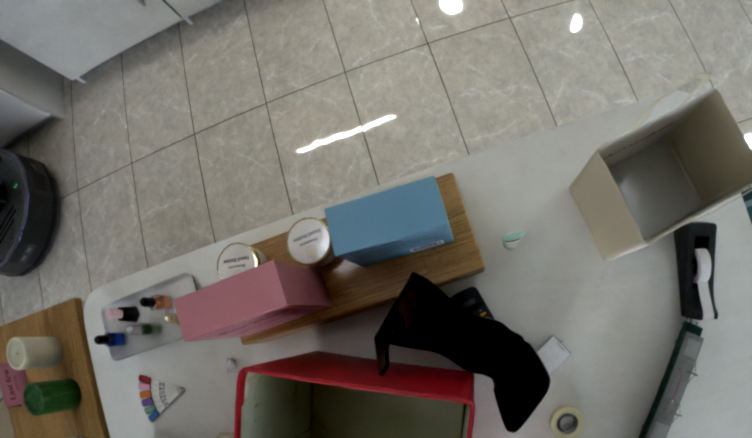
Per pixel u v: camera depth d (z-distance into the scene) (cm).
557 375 77.6
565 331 78.4
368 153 168.1
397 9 173.8
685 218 72.3
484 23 166.9
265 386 65.1
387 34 173.1
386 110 169.0
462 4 169.5
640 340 75.7
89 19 161.2
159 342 91.4
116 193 186.2
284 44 180.4
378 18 174.7
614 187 60.0
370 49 173.4
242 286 59.9
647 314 76.1
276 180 173.0
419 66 169.1
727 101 146.8
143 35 182.8
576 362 77.3
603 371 76.2
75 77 189.7
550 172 82.4
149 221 181.1
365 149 168.5
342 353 84.8
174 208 179.6
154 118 187.4
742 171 60.0
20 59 173.7
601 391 75.8
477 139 161.8
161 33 193.5
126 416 91.1
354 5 177.3
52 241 184.7
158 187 182.3
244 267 75.2
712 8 151.6
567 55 159.9
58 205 186.1
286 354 86.6
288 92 177.1
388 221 60.7
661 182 78.4
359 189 166.9
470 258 74.1
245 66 182.3
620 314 77.0
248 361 87.7
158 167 183.6
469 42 166.9
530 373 69.2
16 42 154.1
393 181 87.2
